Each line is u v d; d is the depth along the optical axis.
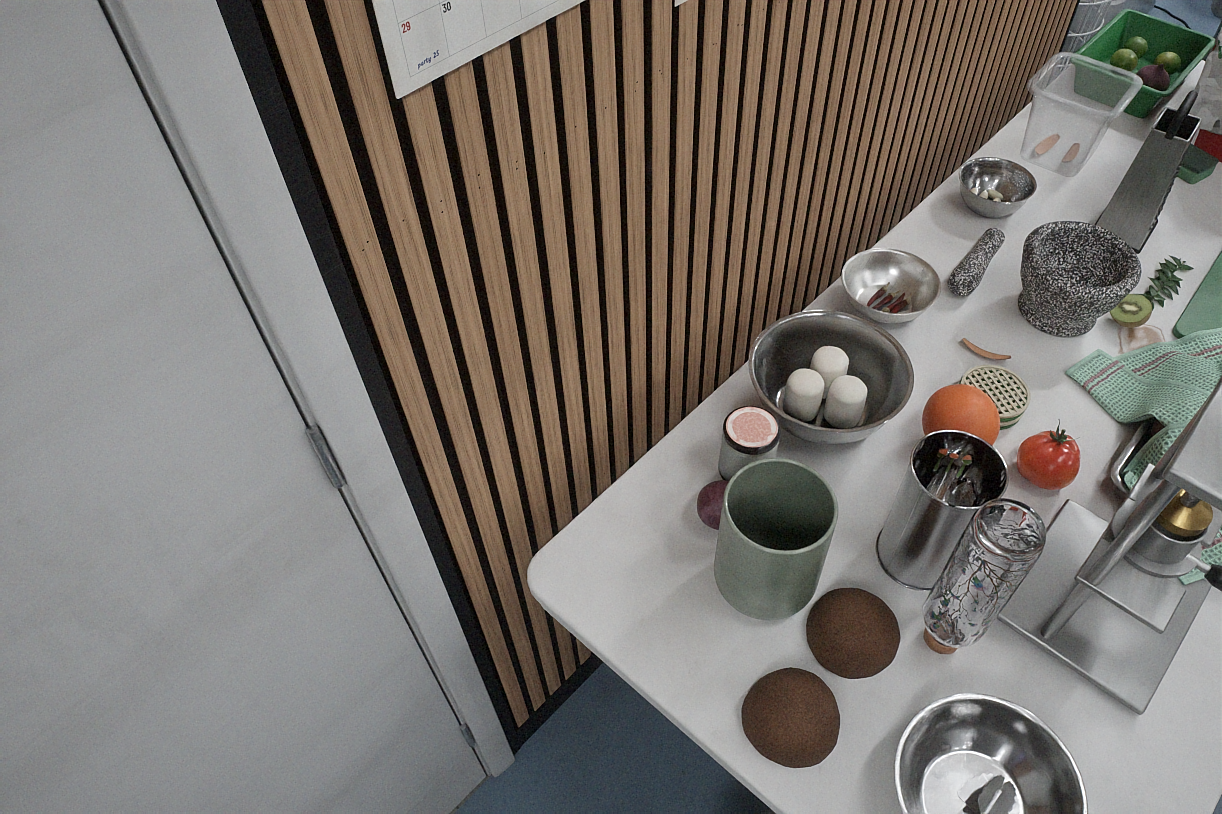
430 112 0.687
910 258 1.343
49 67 0.468
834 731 0.906
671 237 1.084
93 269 0.550
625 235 1.003
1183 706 0.932
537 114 0.780
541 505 1.193
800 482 0.965
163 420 0.654
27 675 0.680
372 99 0.639
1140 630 0.972
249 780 1.011
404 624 1.091
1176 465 0.719
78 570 0.666
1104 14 2.754
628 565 1.074
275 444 0.757
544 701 1.628
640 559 1.079
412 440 0.908
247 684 0.910
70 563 0.657
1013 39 1.640
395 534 0.943
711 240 1.165
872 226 1.602
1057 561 1.033
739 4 0.919
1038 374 1.243
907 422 1.198
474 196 0.776
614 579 1.063
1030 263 1.232
